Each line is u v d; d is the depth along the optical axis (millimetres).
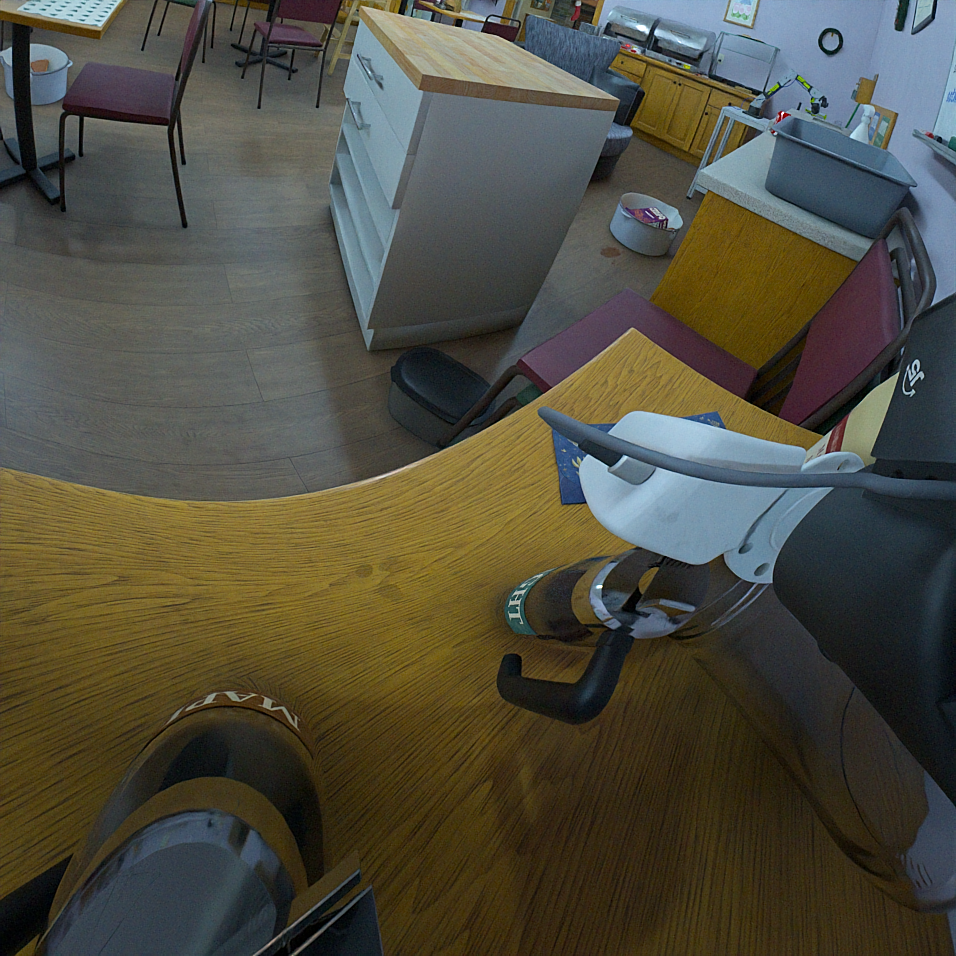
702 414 209
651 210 2011
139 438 340
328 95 2896
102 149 1308
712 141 2565
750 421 182
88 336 536
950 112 417
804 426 150
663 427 78
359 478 502
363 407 733
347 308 1089
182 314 804
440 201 925
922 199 425
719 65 3934
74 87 970
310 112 2510
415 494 136
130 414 395
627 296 699
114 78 1150
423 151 877
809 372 254
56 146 1147
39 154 1040
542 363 500
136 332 655
